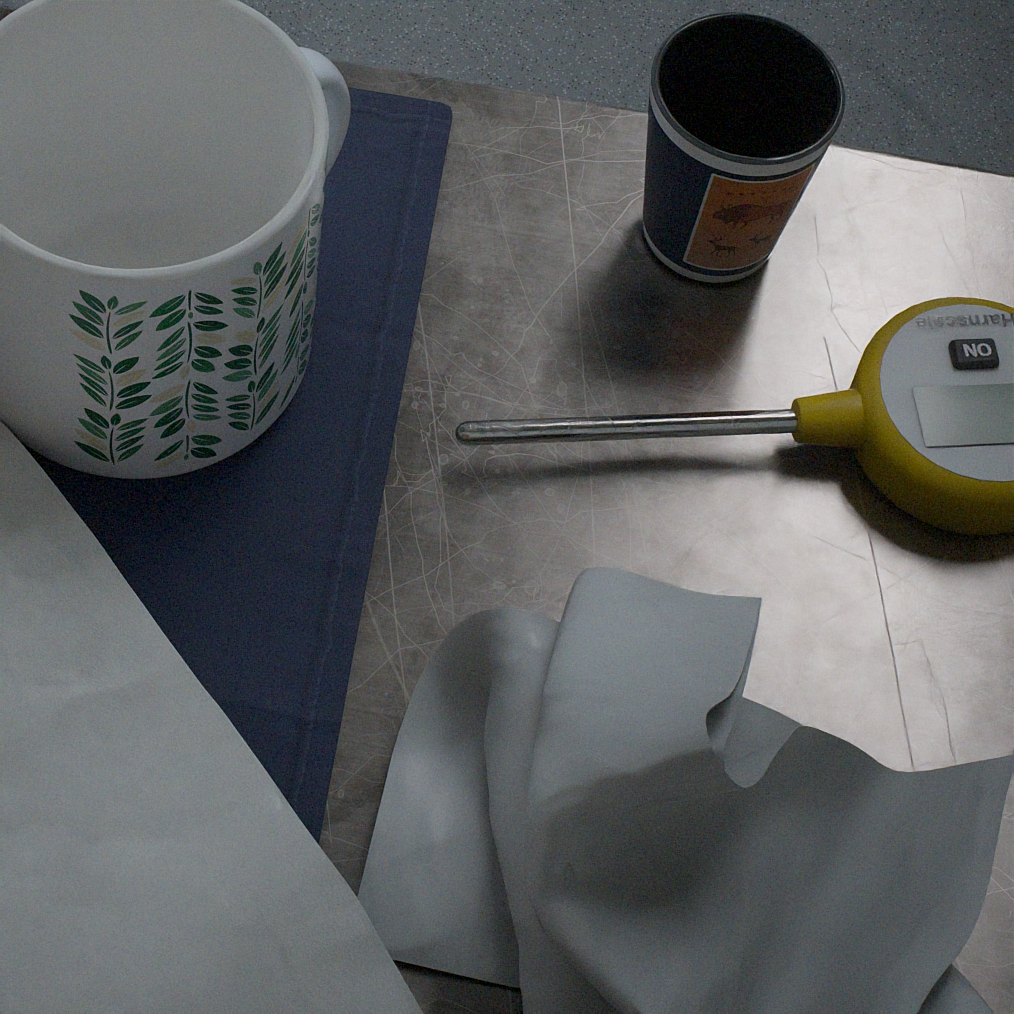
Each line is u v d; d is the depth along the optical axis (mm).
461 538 621
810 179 634
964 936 521
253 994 529
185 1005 524
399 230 674
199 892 540
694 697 528
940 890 536
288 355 615
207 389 598
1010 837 573
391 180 684
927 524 623
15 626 581
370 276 665
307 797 580
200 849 547
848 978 531
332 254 670
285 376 621
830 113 627
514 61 1889
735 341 655
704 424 626
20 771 561
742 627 557
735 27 642
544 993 539
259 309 584
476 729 586
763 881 539
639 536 621
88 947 531
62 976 526
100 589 590
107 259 660
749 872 536
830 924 549
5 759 562
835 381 648
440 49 1896
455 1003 552
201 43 619
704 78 653
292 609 608
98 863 545
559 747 530
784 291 664
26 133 635
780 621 607
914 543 620
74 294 565
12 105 622
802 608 609
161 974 527
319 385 646
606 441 637
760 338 656
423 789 573
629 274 667
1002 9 1923
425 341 655
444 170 688
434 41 1900
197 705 570
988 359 625
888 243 674
